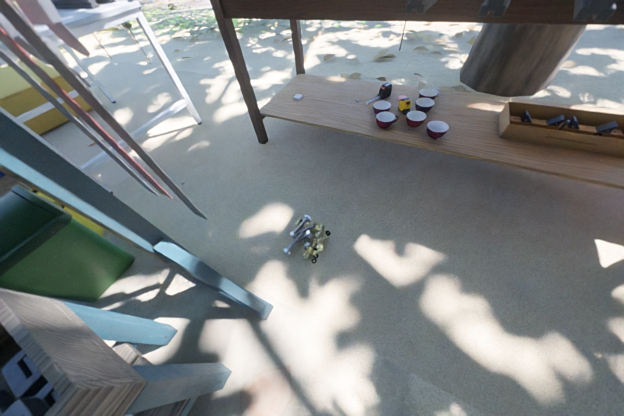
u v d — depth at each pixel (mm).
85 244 861
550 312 786
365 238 1036
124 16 1183
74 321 479
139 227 524
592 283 829
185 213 1241
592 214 996
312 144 1505
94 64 3079
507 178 1166
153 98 2208
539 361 709
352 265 963
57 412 294
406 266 937
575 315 774
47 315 441
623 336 726
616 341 720
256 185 1320
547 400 654
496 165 1228
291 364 768
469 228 1014
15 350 452
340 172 1316
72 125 2028
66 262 826
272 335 828
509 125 984
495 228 1001
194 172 1450
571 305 793
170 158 1569
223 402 724
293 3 826
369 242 1021
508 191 1115
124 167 534
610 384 661
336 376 736
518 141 1013
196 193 1329
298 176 1331
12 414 339
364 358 758
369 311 846
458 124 1131
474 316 802
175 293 964
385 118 1191
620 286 814
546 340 740
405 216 1086
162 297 959
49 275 793
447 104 1249
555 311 787
